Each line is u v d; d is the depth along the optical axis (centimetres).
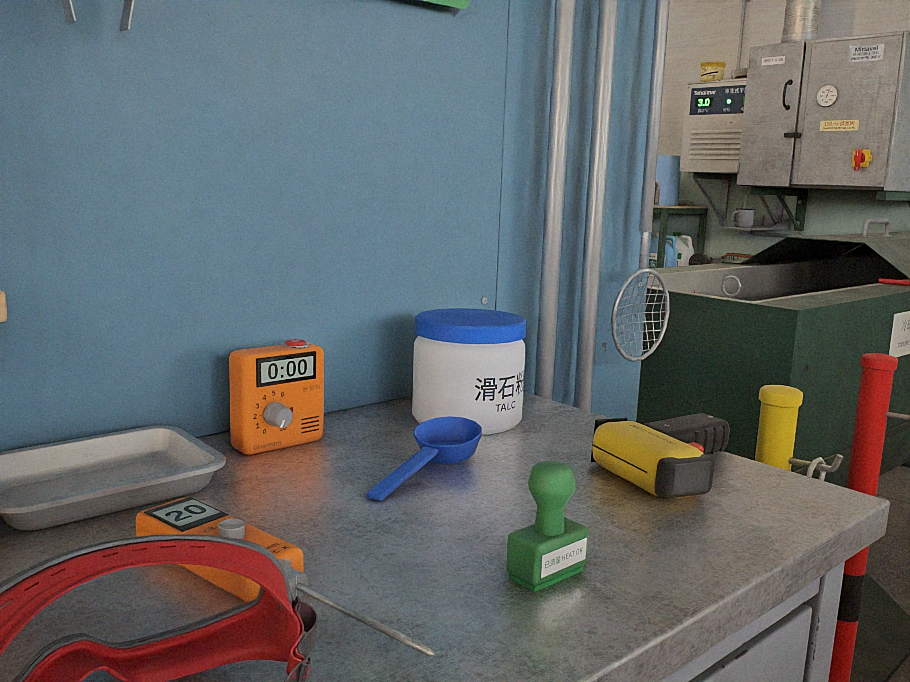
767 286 204.6
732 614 48.4
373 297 83.1
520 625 43.9
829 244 219.0
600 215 97.5
